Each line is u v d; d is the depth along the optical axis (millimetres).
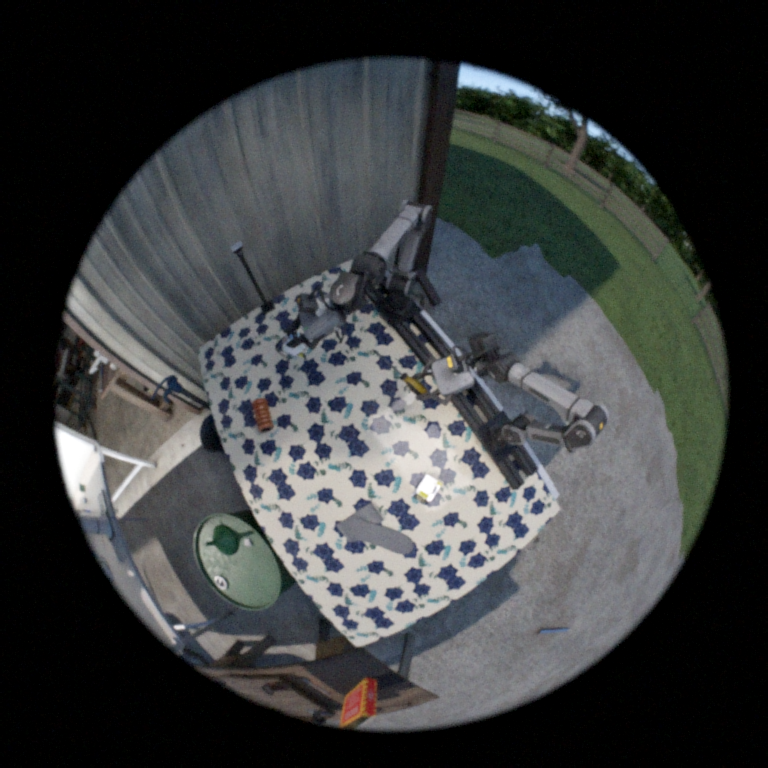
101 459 730
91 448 699
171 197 434
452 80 389
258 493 757
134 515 1252
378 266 539
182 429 1618
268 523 724
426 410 879
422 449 834
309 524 734
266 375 906
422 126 757
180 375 1247
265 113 359
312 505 757
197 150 327
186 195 492
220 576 702
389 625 607
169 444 1563
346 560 697
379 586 667
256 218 851
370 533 731
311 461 807
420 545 723
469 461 822
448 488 791
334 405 875
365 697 374
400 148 876
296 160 698
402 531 739
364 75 318
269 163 635
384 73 324
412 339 926
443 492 786
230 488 1500
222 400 865
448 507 769
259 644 907
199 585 1153
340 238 1300
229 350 941
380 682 524
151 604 436
